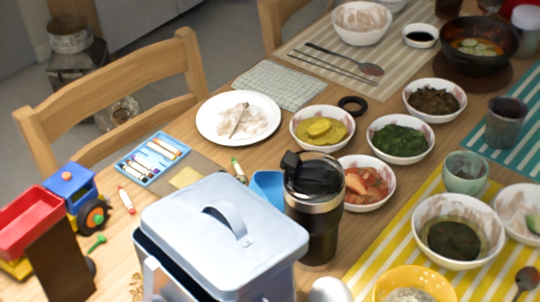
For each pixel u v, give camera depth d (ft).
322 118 3.961
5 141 7.741
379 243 3.278
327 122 3.869
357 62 4.450
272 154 3.826
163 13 8.741
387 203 3.491
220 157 3.824
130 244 3.344
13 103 8.311
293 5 4.973
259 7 4.641
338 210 2.868
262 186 3.468
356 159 3.633
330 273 3.155
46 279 2.797
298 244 2.348
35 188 3.261
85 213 3.285
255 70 4.457
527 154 3.731
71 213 3.292
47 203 3.283
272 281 2.324
